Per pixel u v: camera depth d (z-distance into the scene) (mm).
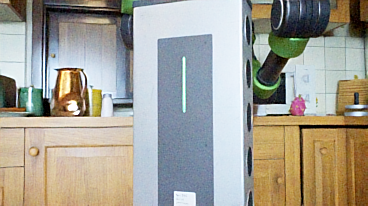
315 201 1586
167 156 730
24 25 1904
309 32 875
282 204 1545
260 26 2039
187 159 715
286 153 1559
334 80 2277
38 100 1599
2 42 1878
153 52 753
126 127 1422
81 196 1376
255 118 1507
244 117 689
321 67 2262
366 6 1890
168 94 735
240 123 682
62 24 2038
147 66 756
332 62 2280
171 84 733
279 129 1557
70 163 1372
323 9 846
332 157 1613
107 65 2081
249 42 758
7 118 1306
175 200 720
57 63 2020
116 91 2081
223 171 690
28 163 1340
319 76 2256
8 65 1879
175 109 728
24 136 1343
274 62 1024
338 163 1610
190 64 720
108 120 1381
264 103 1209
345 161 1618
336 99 2274
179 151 721
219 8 706
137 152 757
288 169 1558
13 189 1325
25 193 1333
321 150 1566
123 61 2097
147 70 756
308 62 2244
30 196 1337
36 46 1905
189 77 720
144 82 757
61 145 1368
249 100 746
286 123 1535
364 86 2125
